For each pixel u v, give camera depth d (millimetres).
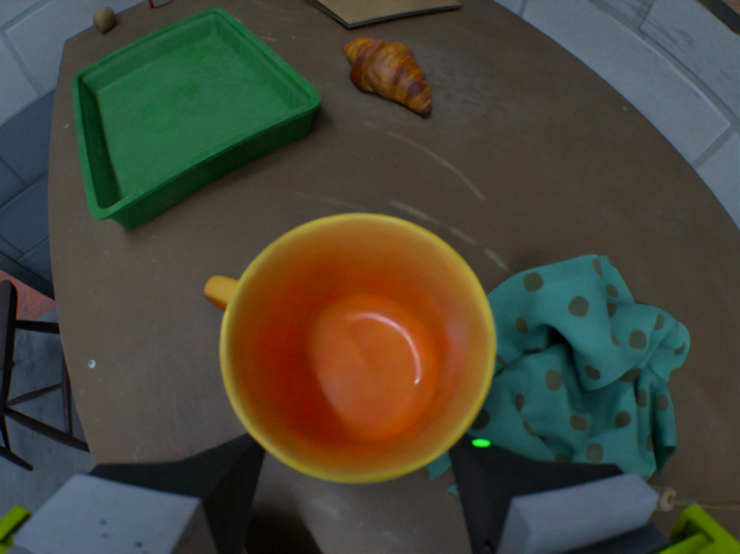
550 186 318
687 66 293
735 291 283
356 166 315
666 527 190
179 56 391
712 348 254
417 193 305
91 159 269
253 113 338
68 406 887
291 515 202
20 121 534
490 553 72
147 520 56
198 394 231
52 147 330
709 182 347
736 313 271
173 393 230
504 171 322
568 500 63
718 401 233
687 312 269
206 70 373
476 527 86
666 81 334
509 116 358
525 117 360
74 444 853
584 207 311
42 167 666
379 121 342
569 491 66
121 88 365
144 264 269
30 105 527
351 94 359
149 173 304
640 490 60
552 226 299
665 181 340
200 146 318
